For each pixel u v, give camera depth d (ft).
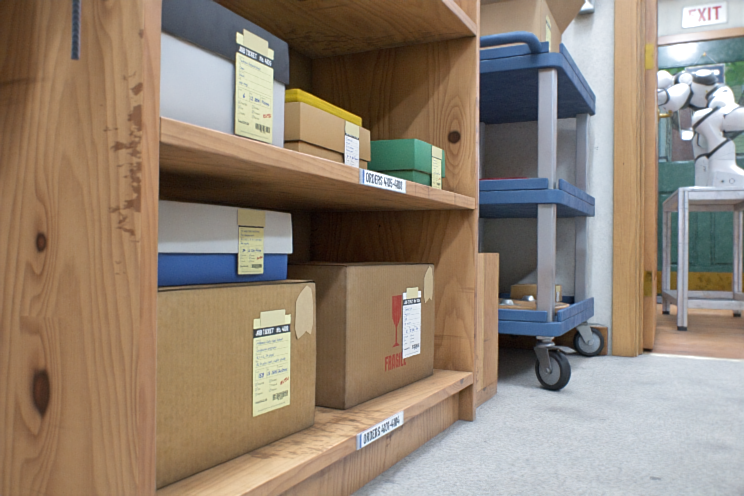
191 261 2.328
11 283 1.929
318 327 3.269
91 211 1.777
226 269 2.484
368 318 3.390
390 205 4.034
